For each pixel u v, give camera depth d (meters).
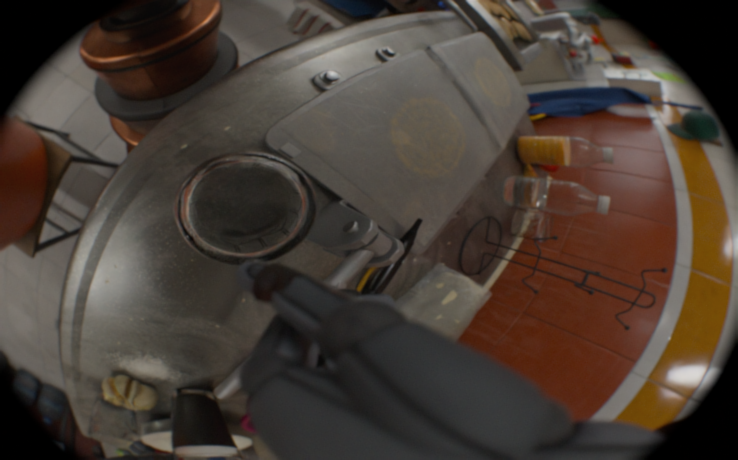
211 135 0.144
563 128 0.585
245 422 0.195
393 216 0.247
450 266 0.381
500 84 0.263
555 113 0.621
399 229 0.258
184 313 0.185
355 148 0.194
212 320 0.204
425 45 0.188
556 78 0.735
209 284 0.192
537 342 0.338
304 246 0.231
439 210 0.282
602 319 0.265
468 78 0.223
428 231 0.285
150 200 0.138
